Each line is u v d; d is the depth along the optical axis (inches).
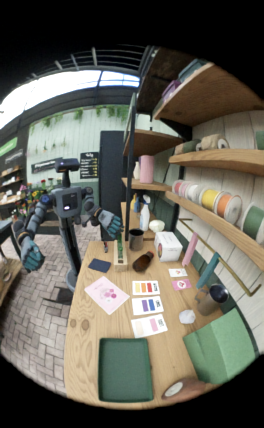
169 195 22.97
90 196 33.92
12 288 33.84
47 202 24.40
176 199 20.09
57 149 85.27
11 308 23.14
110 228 21.15
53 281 49.53
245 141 6.26
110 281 17.94
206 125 12.27
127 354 7.22
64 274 55.93
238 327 4.21
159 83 15.52
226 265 9.62
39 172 92.56
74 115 64.55
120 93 65.22
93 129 83.25
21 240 10.64
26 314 25.83
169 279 18.72
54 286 47.04
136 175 44.85
